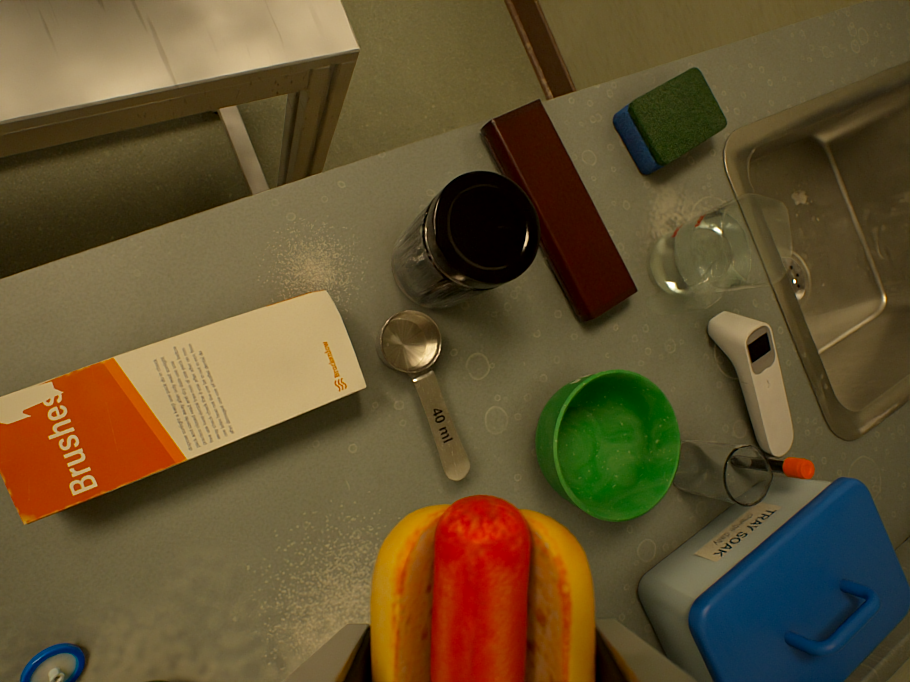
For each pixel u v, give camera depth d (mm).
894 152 774
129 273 385
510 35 1545
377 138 1393
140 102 413
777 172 809
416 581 112
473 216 351
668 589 461
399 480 436
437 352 425
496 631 104
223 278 405
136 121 440
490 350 470
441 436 420
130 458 333
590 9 1330
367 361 435
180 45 415
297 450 413
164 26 412
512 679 108
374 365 437
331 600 412
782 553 442
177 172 1233
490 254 353
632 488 454
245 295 410
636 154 527
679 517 519
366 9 1411
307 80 481
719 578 443
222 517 392
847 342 801
